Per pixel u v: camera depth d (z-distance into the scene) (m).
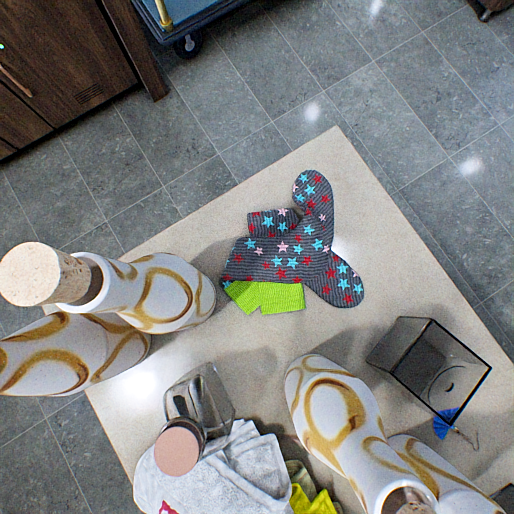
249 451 0.346
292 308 0.398
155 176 1.410
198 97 1.474
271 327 0.399
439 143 1.430
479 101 1.464
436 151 1.424
